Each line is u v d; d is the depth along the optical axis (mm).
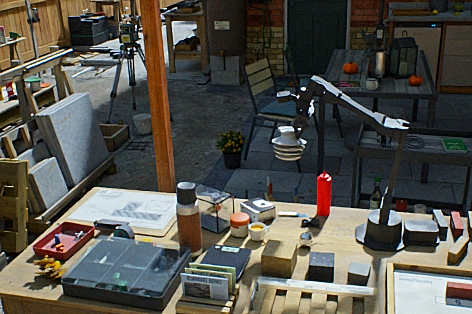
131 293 1669
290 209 2249
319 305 1634
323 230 2084
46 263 1884
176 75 7953
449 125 5565
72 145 4233
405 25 6384
